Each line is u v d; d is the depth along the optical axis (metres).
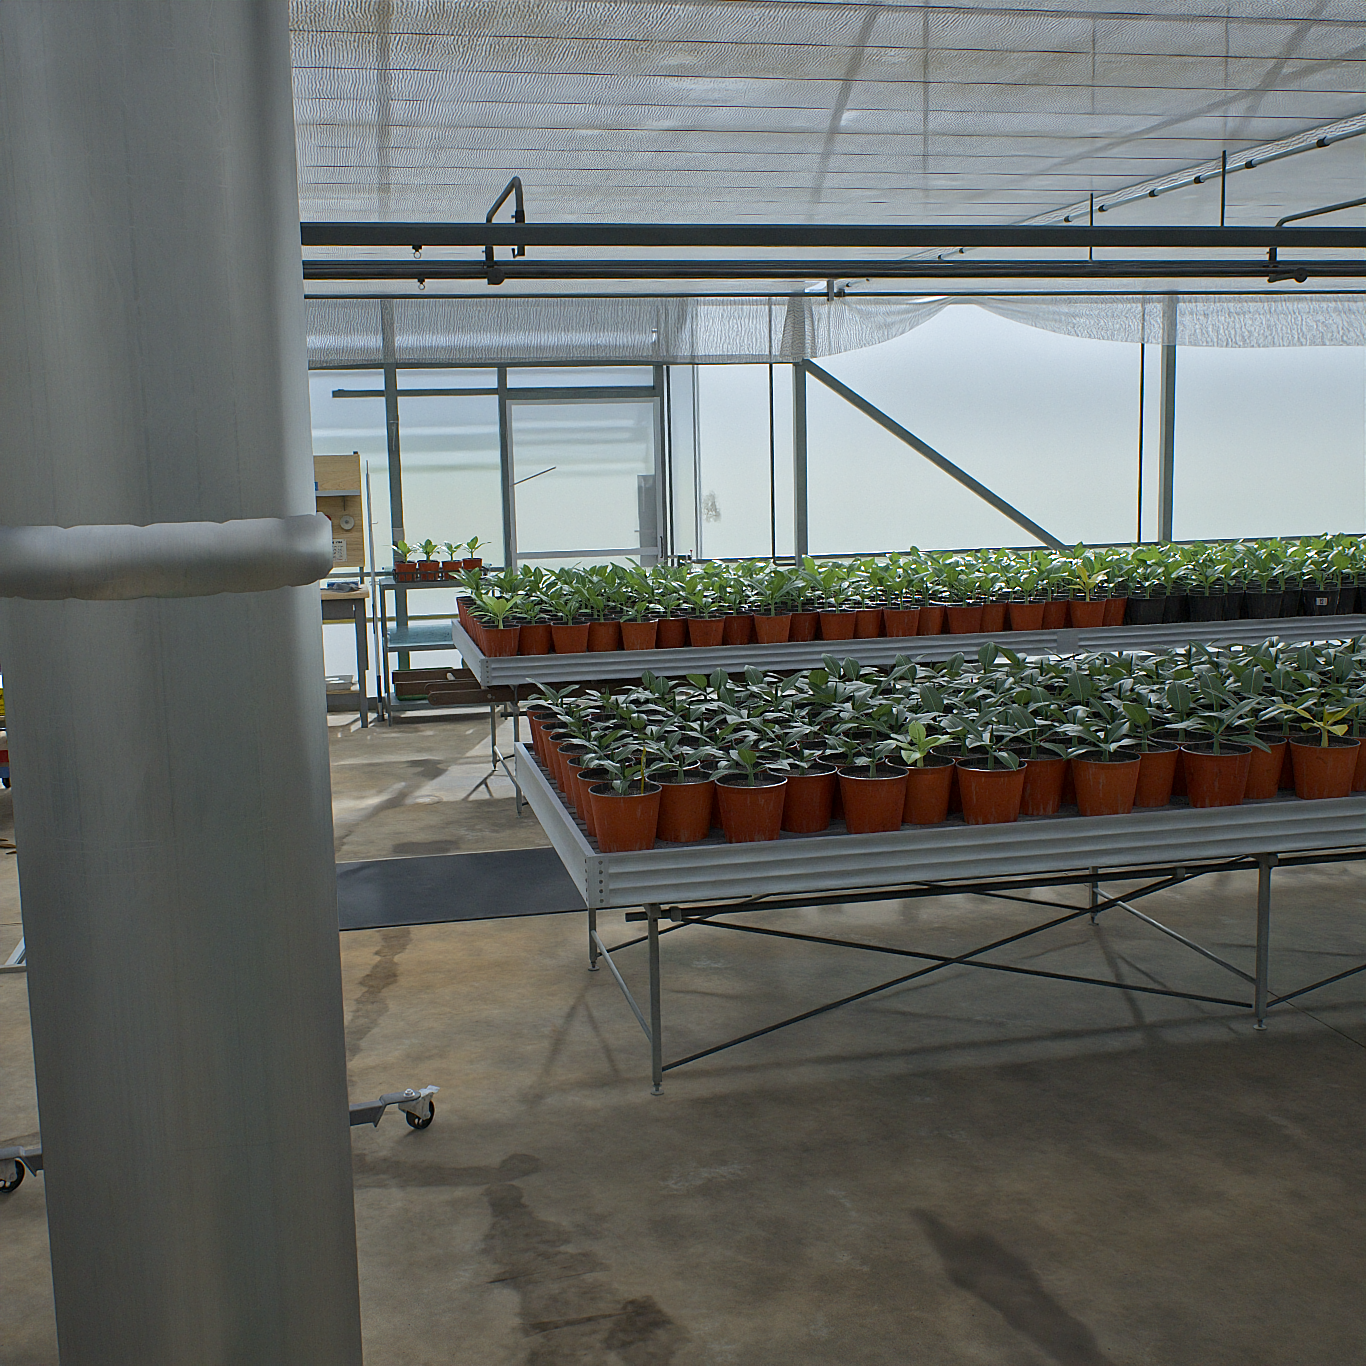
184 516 0.575
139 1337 0.614
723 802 4.258
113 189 0.552
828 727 4.719
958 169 6.267
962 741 4.609
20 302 0.564
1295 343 12.188
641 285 10.698
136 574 0.569
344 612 10.460
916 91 4.812
